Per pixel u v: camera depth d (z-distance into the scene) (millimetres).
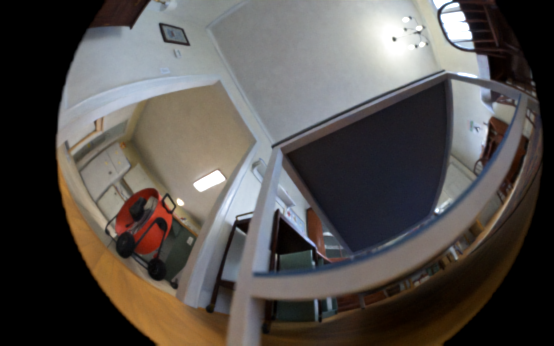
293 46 1910
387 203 1007
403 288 1084
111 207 953
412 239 134
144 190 767
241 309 123
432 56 1746
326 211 1002
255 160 1836
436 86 571
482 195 82
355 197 944
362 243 1345
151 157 2812
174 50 853
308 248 1122
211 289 448
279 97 2295
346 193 920
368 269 136
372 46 1855
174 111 2279
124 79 343
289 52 1956
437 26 1136
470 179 1627
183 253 1074
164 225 633
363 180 872
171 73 832
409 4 1244
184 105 2246
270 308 328
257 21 1666
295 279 167
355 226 1133
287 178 2636
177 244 1077
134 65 412
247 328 85
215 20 1507
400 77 2071
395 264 120
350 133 723
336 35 1809
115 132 1778
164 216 708
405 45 1755
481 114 1080
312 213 2583
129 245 232
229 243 783
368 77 2122
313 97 2303
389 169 840
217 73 1667
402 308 236
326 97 2303
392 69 2017
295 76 2141
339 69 2082
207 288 432
